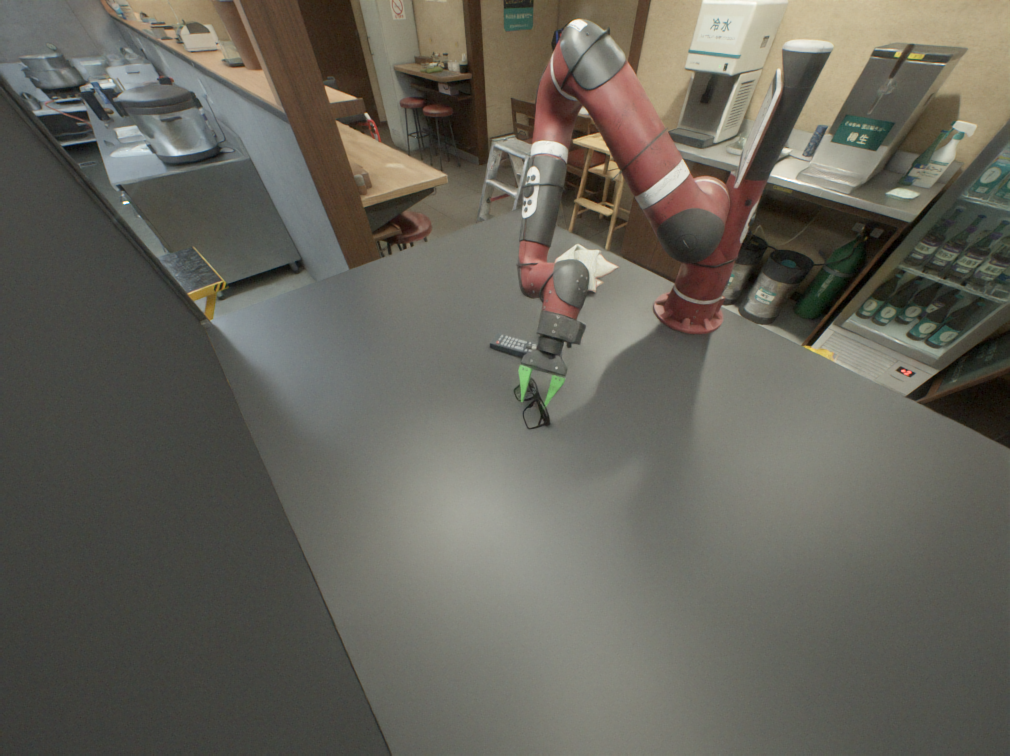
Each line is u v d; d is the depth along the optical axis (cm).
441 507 69.9
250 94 141.3
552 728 49.4
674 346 100.7
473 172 423.6
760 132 66.1
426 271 126.2
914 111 152.2
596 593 60.2
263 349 99.6
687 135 216.8
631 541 65.8
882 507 70.1
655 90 255.4
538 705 50.9
